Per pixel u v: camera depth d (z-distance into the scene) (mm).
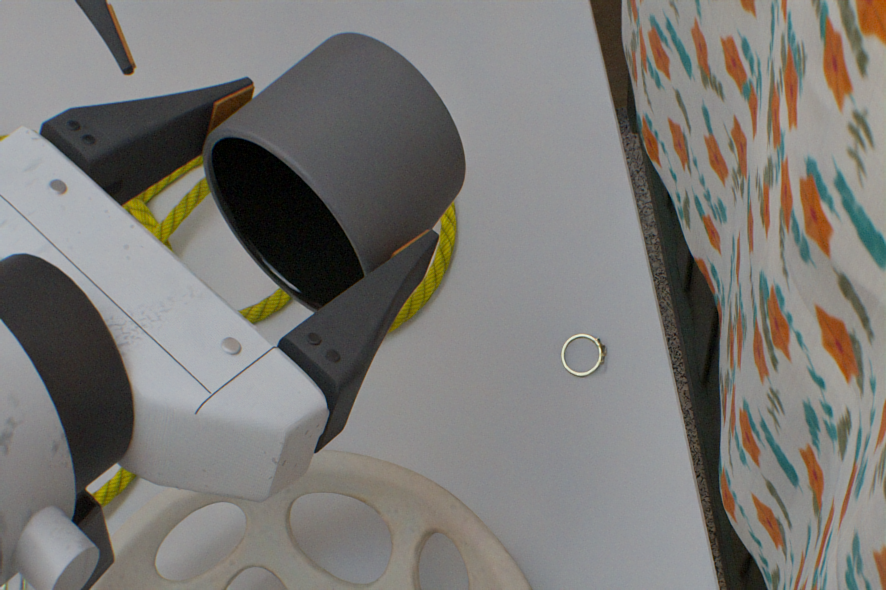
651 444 669
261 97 455
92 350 359
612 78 1655
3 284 355
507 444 670
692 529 655
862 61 336
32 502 340
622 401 676
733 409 602
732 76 538
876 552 365
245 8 753
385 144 450
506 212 709
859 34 331
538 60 737
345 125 445
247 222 499
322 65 458
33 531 340
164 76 741
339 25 747
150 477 391
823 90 371
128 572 605
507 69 736
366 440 672
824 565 444
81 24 754
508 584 592
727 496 643
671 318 1623
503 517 659
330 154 439
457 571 651
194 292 396
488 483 664
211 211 713
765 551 625
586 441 670
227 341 389
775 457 548
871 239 377
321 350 406
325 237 510
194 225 711
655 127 685
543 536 656
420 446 671
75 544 342
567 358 683
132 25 752
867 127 348
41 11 758
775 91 448
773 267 473
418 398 678
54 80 743
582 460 667
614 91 1680
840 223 391
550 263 699
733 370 609
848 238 391
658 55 633
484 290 695
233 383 382
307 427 392
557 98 729
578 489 662
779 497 568
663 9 599
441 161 468
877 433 388
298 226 508
